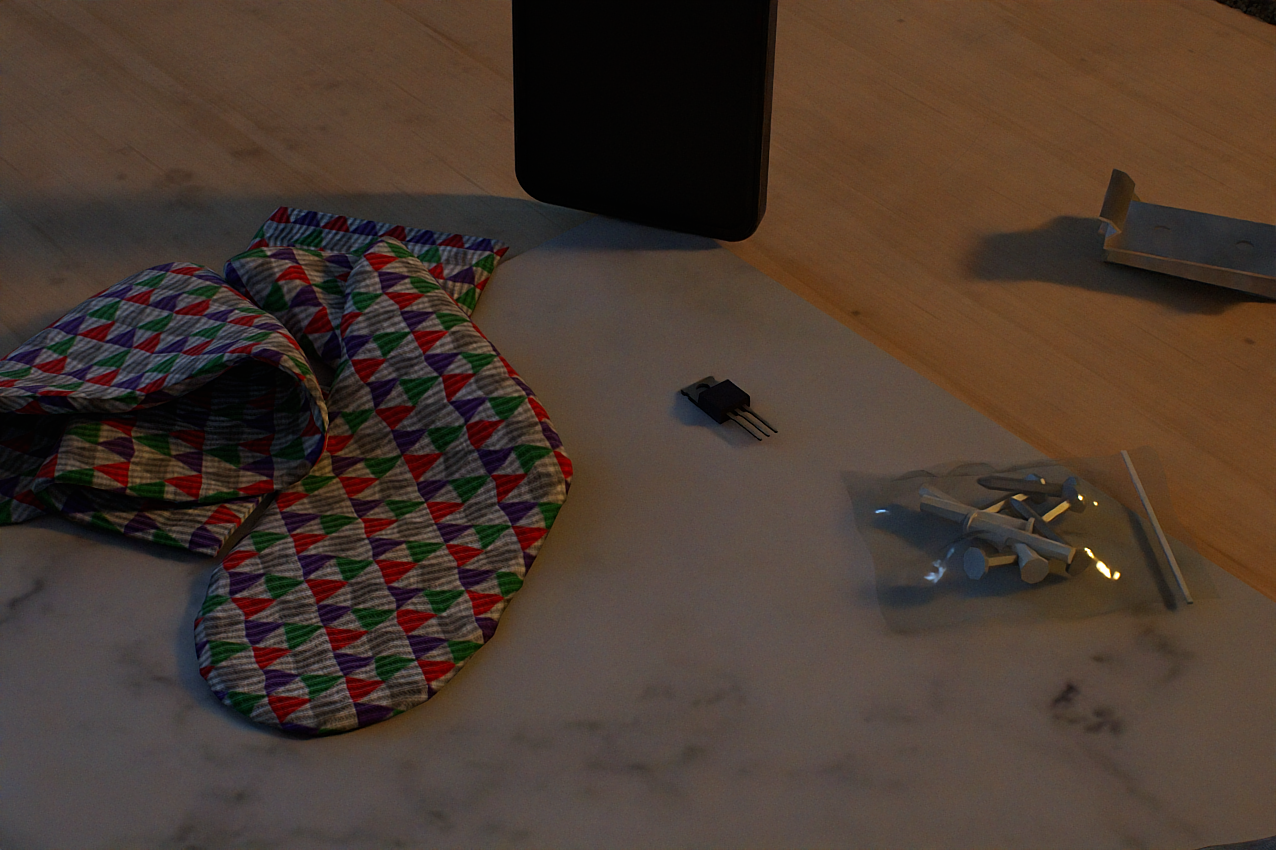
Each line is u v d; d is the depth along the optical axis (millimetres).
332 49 808
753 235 737
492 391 655
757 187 714
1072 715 592
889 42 817
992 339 702
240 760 577
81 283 714
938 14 831
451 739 583
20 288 712
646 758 579
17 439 658
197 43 809
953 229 741
